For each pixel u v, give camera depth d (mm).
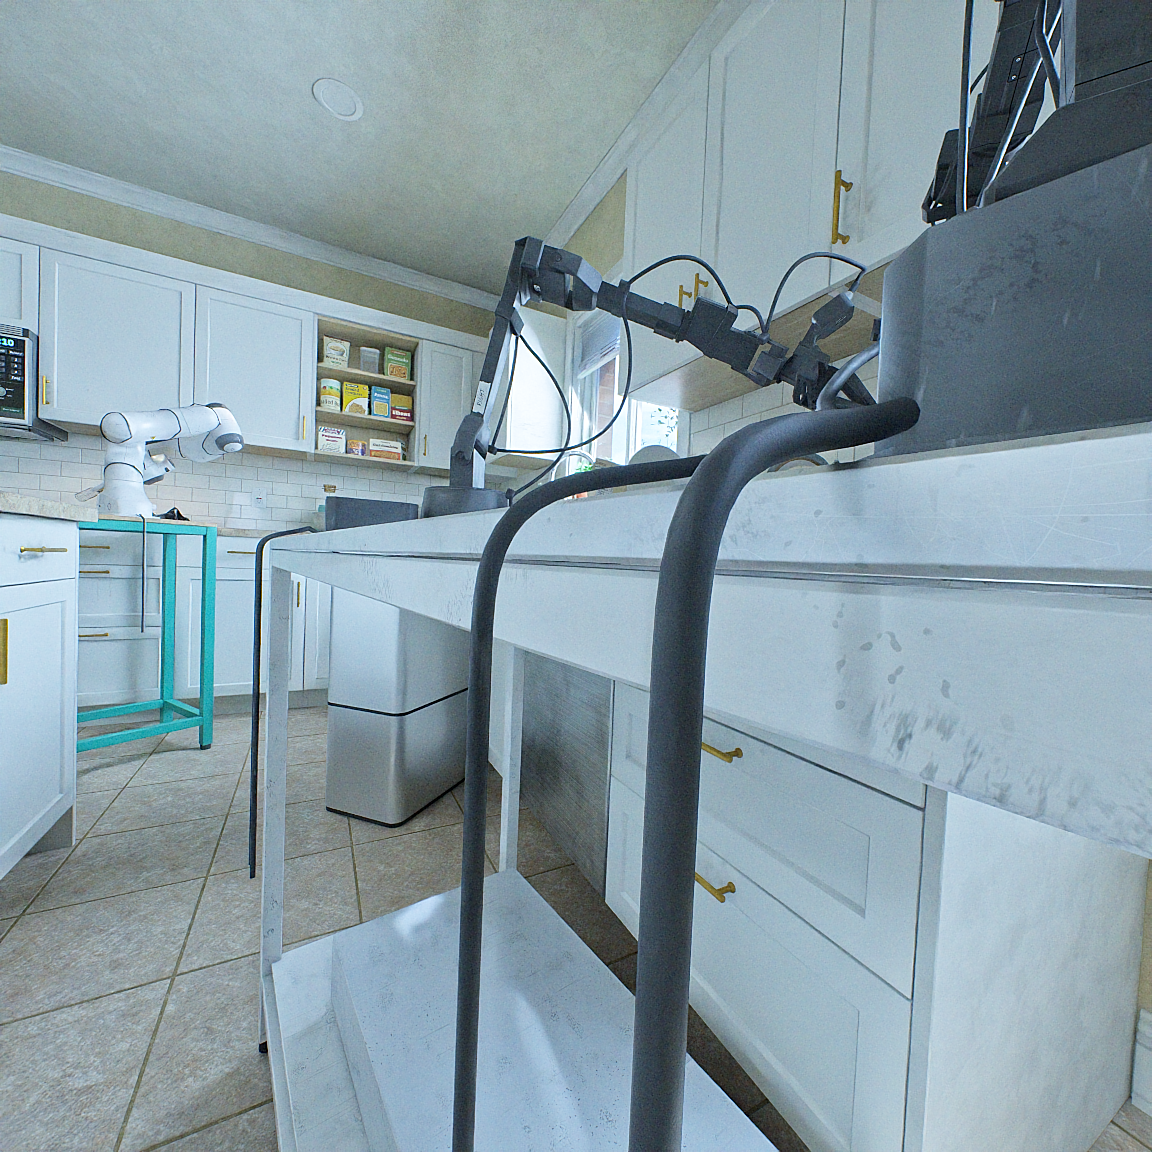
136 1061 789
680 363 1341
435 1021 611
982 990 540
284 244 2900
